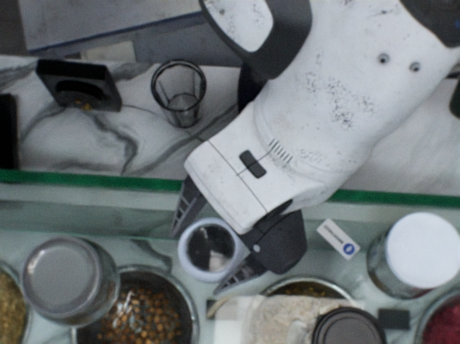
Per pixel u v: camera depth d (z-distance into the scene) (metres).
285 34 0.401
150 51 1.736
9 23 2.044
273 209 0.441
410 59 0.370
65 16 1.189
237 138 0.453
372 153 0.965
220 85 0.997
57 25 1.184
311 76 0.405
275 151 0.448
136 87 0.998
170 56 1.732
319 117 0.416
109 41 1.216
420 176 0.954
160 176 0.961
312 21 0.395
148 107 0.989
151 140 0.976
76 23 1.185
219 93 0.993
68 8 1.193
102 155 0.971
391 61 0.372
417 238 0.556
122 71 1.006
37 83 1.003
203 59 1.728
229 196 0.434
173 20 1.196
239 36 0.424
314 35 0.399
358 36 0.375
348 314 0.541
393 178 0.954
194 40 1.743
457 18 0.375
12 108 0.970
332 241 0.641
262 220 0.446
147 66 1.007
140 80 1.001
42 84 1.002
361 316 0.540
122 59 1.842
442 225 0.558
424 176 0.954
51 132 0.982
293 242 0.530
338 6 0.382
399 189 0.950
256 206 0.435
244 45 0.424
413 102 0.399
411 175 0.955
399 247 0.554
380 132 0.418
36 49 1.177
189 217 0.612
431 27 0.362
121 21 1.184
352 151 0.438
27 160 0.971
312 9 0.395
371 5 0.366
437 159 0.960
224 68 1.004
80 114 0.988
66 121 0.986
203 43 1.740
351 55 0.381
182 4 1.191
